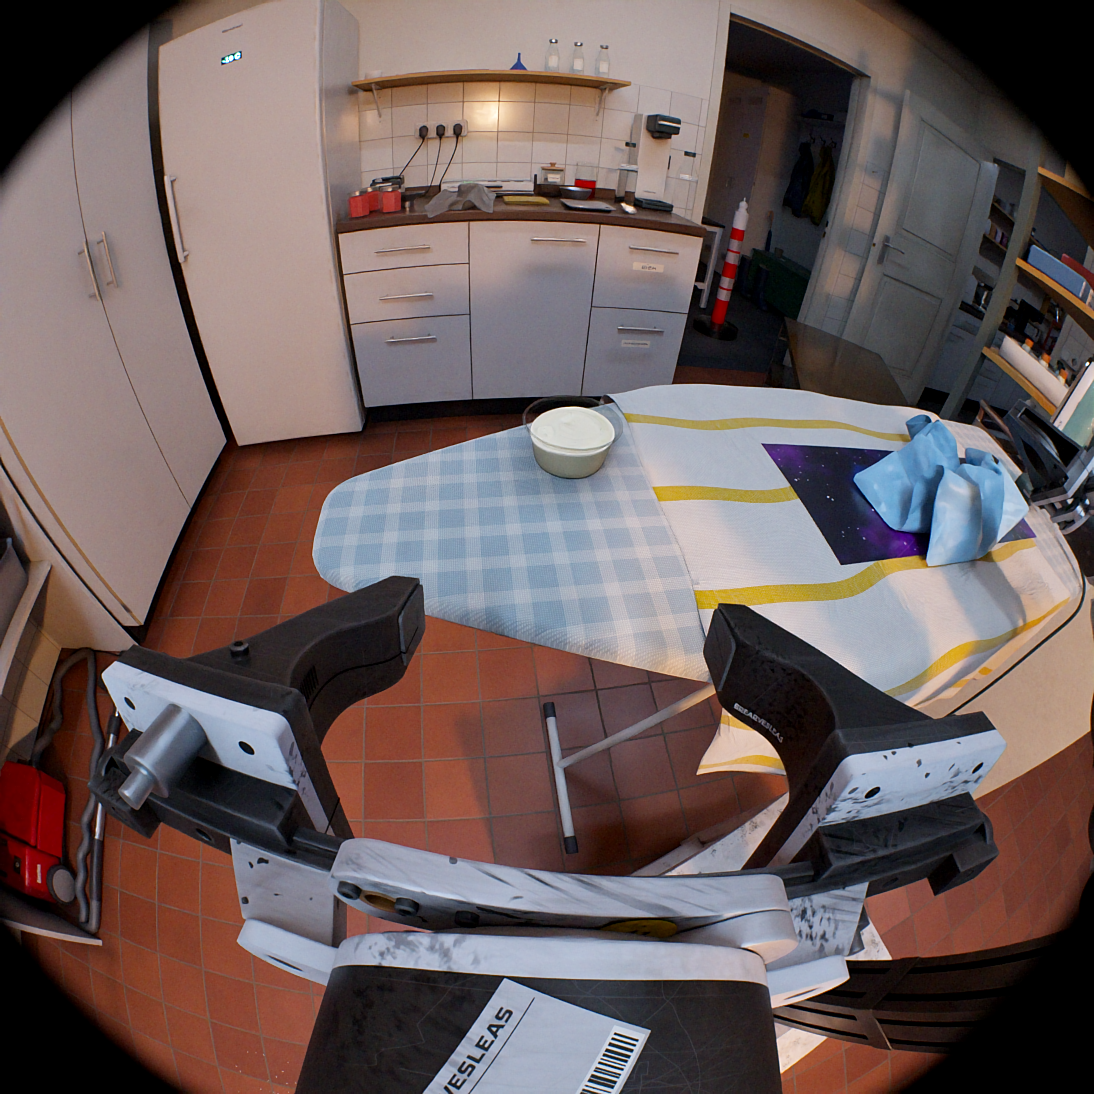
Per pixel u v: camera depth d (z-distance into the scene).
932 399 2.742
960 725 0.057
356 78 1.107
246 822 0.054
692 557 0.332
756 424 0.465
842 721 0.075
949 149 1.142
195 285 1.199
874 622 0.295
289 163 0.987
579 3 0.968
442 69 1.184
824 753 0.061
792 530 0.358
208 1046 0.409
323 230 1.196
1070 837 0.643
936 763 0.052
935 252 1.682
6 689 0.733
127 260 0.845
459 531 0.338
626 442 0.423
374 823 0.919
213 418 1.559
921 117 1.053
